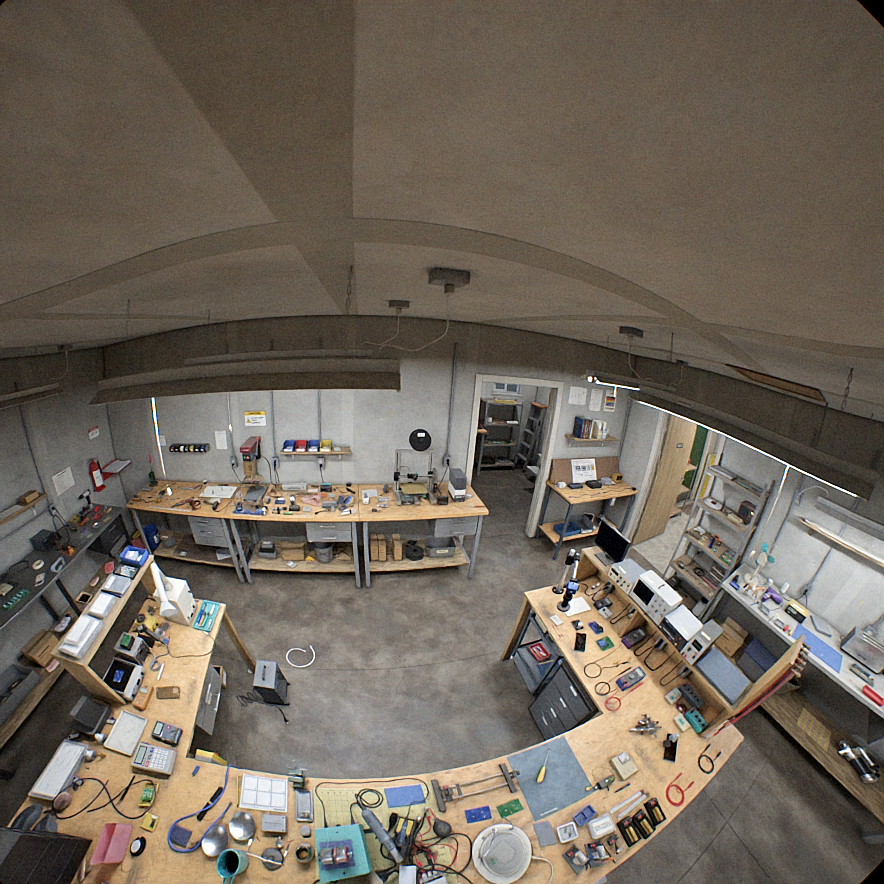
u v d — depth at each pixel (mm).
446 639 2434
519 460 6749
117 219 186
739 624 1588
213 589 2478
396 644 2340
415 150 231
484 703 1759
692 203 178
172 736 530
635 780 512
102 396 640
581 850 312
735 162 89
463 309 1938
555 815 466
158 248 351
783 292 226
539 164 229
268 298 1378
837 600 694
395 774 1115
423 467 3417
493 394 6140
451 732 1498
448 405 3258
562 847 338
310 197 338
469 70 98
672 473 3550
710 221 191
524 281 896
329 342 2801
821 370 428
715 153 93
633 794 456
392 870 301
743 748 652
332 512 2725
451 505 3032
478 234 520
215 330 2463
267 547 2934
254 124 134
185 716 667
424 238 573
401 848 377
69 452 1556
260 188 272
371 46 74
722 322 584
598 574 2057
